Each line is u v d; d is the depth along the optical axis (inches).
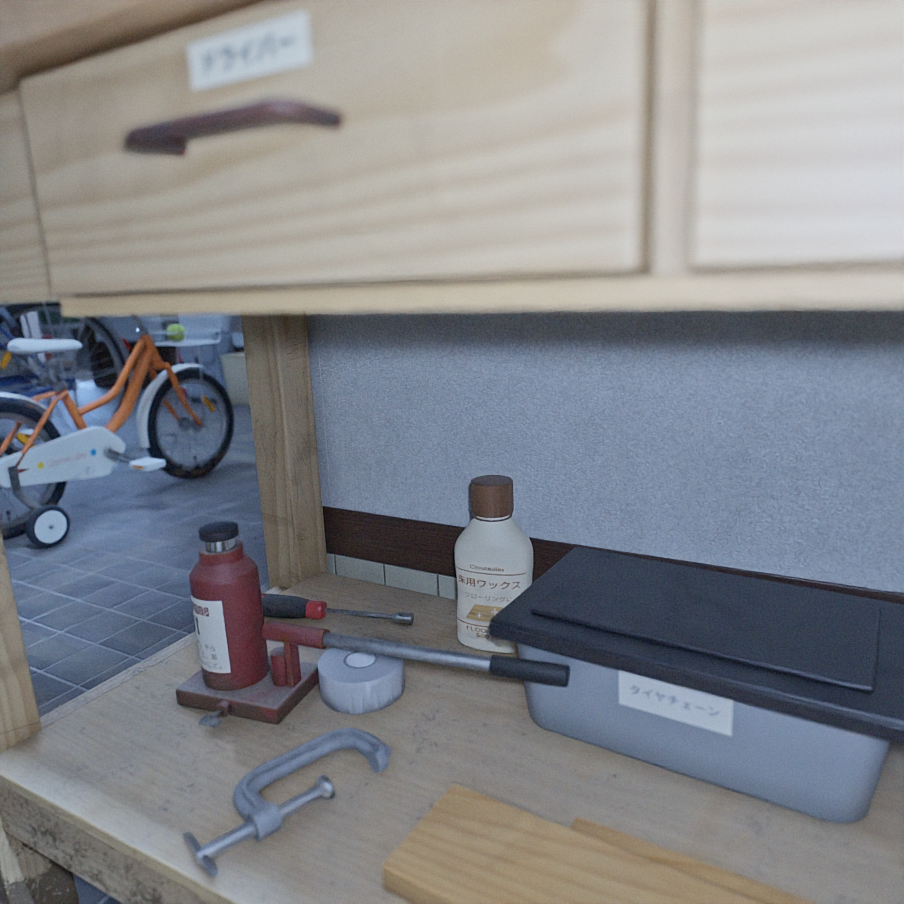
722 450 33.02
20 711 28.73
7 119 17.73
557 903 19.34
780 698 21.93
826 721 21.31
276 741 28.28
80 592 65.62
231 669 30.20
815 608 26.74
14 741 28.60
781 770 23.14
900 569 30.48
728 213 9.67
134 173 15.03
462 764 26.54
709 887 19.63
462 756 26.99
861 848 21.85
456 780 25.69
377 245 12.51
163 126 12.32
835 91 8.76
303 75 12.45
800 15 8.75
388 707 30.30
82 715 30.46
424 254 12.09
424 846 21.51
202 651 30.35
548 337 35.92
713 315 31.86
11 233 18.71
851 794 22.20
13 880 28.98
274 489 42.92
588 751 26.98
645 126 10.28
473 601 34.14
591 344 34.92
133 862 23.74
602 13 9.86
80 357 275.53
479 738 28.01
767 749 23.16
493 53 10.73
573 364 35.60
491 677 32.29
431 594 43.19
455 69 11.08
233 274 14.31
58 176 16.25
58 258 16.93
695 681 23.34
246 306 15.23
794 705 21.74
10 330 222.40
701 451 33.50
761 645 24.28
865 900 20.02
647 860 20.65
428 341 39.40
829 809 22.66
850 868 21.14
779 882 20.78
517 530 33.50
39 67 15.83
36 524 75.67
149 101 14.36
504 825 22.22
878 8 8.35
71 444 84.43
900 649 23.99
